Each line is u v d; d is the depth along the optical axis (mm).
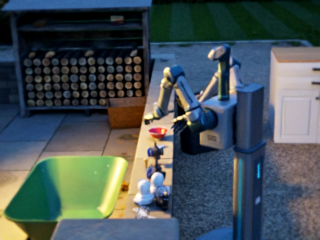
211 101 2878
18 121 6158
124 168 3416
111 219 1541
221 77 2846
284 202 3882
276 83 4887
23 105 6246
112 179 3456
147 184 2897
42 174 3464
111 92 6219
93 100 6261
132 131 5717
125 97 6447
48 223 2762
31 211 3148
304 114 4889
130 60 6096
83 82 6209
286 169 4431
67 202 3409
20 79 6149
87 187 3452
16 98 6842
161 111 3067
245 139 2790
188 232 3524
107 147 5293
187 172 4433
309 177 4271
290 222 3608
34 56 6208
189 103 2757
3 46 10058
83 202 3402
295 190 4060
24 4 5960
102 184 3455
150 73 6580
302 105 4865
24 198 3130
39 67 6167
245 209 2894
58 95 6257
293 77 4796
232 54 8884
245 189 2858
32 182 3301
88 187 3451
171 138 3894
